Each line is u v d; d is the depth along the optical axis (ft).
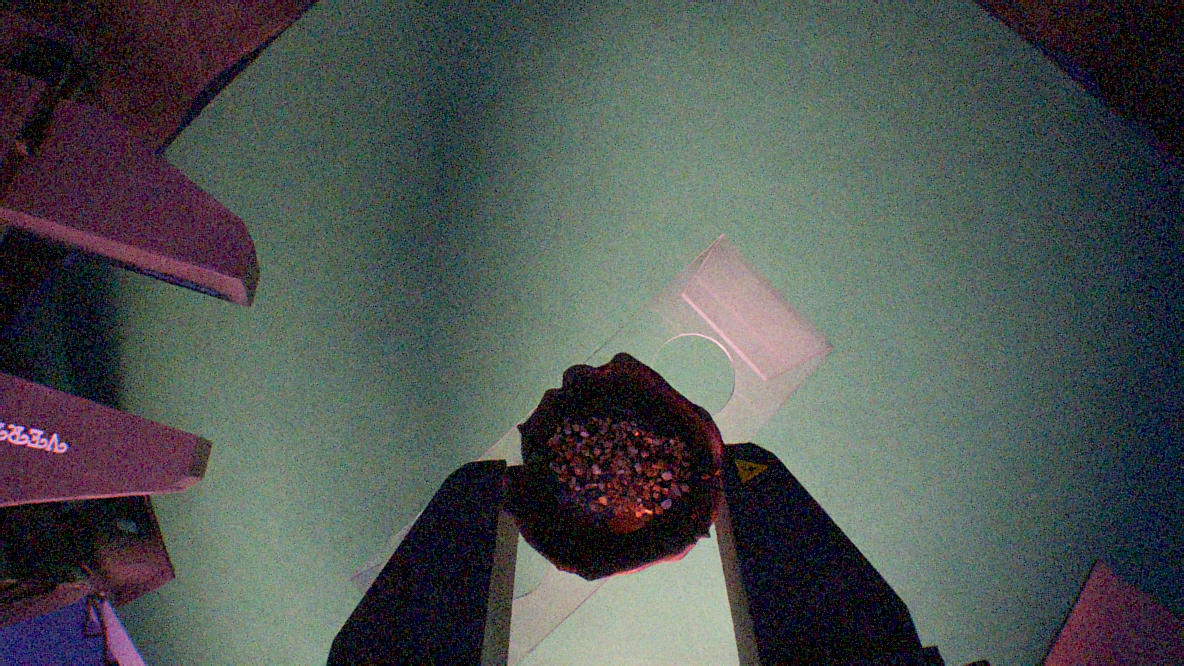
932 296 1.682
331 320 1.847
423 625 0.428
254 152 2.050
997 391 1.592
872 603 0.411
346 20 2.165
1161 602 1.369
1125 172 1.709
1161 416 1.501
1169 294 1.589
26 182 0.419
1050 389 1.572
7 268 1.900
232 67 5.707
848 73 1.891
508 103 1.978
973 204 1.737
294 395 1.798
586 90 1.961
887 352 1.656
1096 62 1.758
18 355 1.972
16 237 0.477
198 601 1.659
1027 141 1.772
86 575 1.362
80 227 0.433
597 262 1.806
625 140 1.899
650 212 1.830
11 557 1.239
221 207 0.489
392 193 1.936
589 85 1.965
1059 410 1.553
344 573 1.647
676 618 1.538
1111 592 1.388
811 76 1.899
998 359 1.614
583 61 1.992
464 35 2.075
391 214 1.917
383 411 1.757
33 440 0.383
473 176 1.920
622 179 1.866
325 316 1.852
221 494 1.741
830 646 0.387
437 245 1.872
